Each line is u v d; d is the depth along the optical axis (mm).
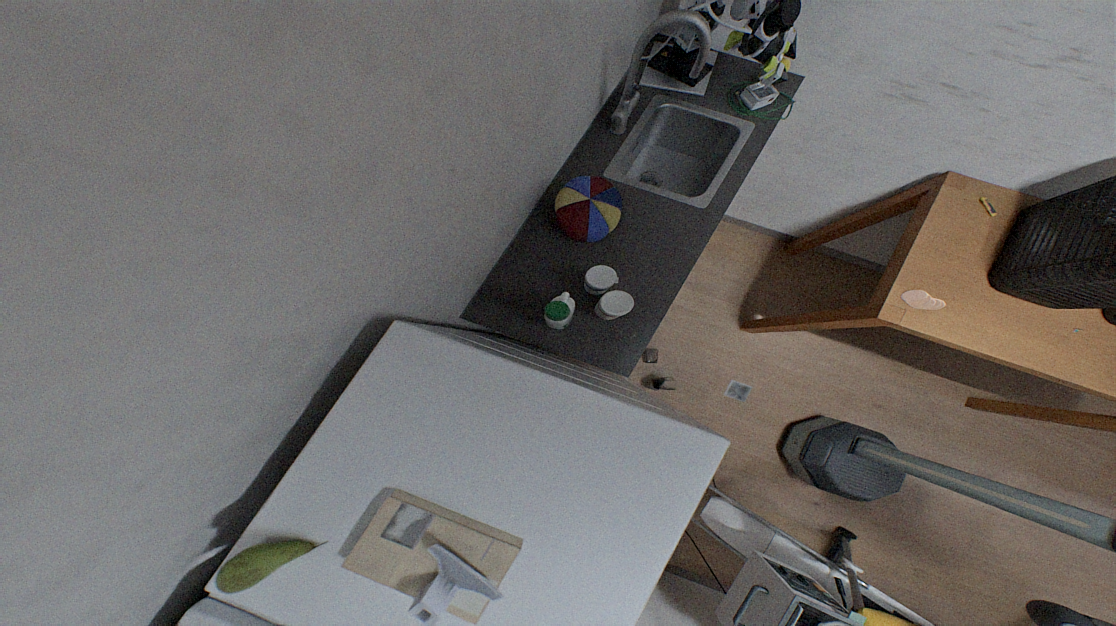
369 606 367
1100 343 956
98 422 241
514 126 542
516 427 395
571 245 858
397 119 327
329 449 392
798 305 1747
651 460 389
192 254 235
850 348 1712
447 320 768
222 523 439
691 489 384
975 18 697
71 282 189
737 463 1630
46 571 268
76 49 149
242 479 425
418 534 360
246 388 347
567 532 377
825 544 1573
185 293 245
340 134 283
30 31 137
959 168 1040
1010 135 895
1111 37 656
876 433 1452
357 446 392
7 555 237
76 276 189
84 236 183
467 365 406
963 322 966
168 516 349
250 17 194
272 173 252
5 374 186
